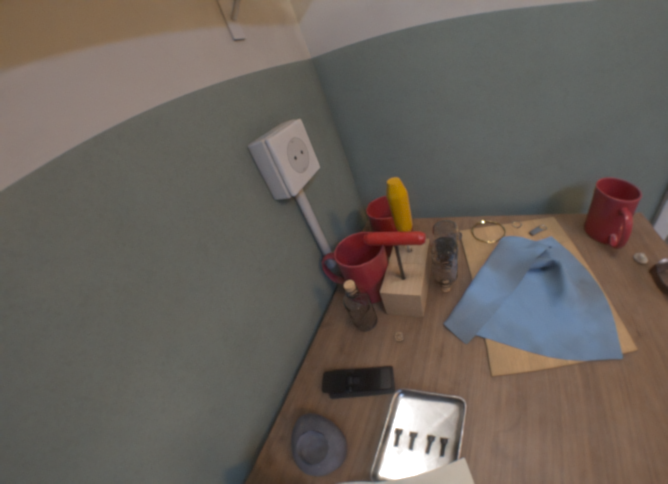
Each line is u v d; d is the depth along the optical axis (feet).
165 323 0.647
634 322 0.702
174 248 0.697
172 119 0.671
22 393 0.283
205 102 0.778
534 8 0.802
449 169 1.601
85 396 0.401
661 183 0.974
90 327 0.450
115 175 0.528
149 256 0.620
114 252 0.528
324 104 1.550
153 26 0.552
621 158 1.036
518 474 0.533
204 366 0.752
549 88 1.023
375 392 0.961
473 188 1.621
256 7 0.946
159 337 0.623
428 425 0.784
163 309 0.647
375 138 1.648
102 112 0.475
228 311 0.876
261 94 1.035
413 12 1.044
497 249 1.283
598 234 1.064
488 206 1.662
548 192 1.403
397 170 1.753
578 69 0.887
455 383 0.885
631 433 0.450
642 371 0.561
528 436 0.614
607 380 0.613
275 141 0.949
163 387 0.603
